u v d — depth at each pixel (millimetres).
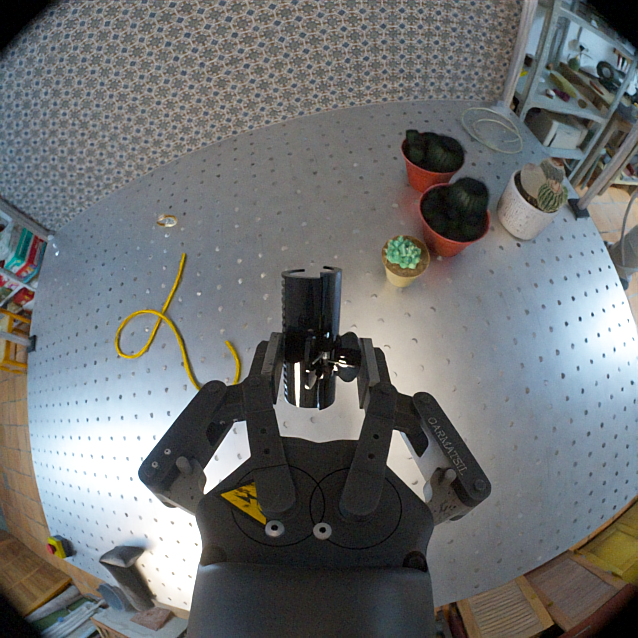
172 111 587
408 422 126
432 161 483
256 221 628
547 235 517
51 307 698
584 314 456
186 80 507
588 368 426
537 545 343
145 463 86
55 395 602
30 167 493
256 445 95
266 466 88
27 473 1458
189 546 449
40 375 634
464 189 414
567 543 321
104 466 523
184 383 549
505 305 495
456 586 353
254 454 92
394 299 533
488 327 490
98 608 863
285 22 410
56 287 717
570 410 414
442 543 393
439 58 527
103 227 738
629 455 337
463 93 648
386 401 123
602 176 380
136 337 598
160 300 613
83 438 551
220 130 707
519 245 527
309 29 440
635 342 406
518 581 736
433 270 536
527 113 843
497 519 386
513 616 539
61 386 605
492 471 417
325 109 709
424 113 669
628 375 393
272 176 662
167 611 1021
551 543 334
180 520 469
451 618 811
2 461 1549
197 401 115
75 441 552
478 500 81
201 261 622
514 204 463
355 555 68
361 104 703
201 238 641
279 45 476
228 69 514
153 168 761
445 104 675
